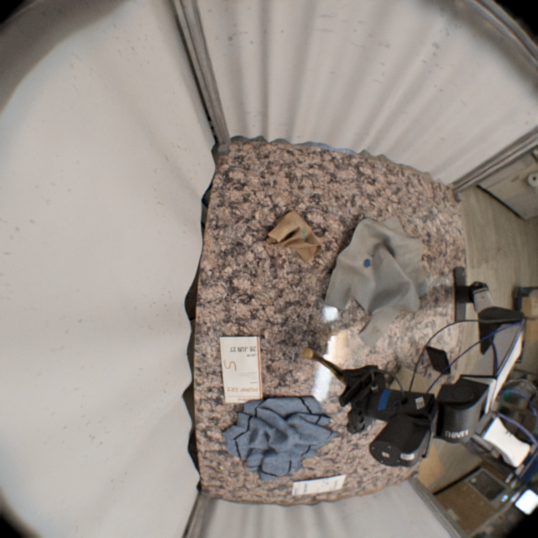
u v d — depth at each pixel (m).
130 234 0.253
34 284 0.101
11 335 0.065
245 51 0.252
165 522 0.174
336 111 0.415
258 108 0.447
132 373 0.252
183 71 0.253
